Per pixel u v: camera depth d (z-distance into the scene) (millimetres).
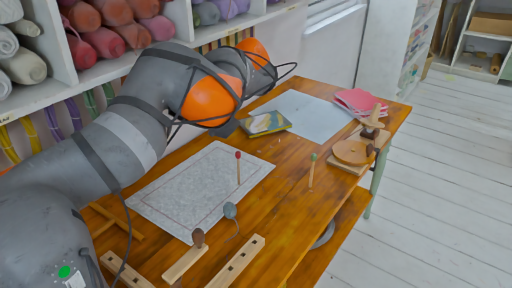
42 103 636
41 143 937
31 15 640
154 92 668
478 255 1818
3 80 591
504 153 2575
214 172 1236
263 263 924
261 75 999
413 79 3370
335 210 1091
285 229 1021
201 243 667
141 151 609
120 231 1019
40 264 465
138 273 830
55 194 538
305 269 1532
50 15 596
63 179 576
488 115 3050
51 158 564
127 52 833
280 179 1208
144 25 854
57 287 487
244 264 861
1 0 540
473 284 1677
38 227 476
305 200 1121
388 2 2459
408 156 2554
